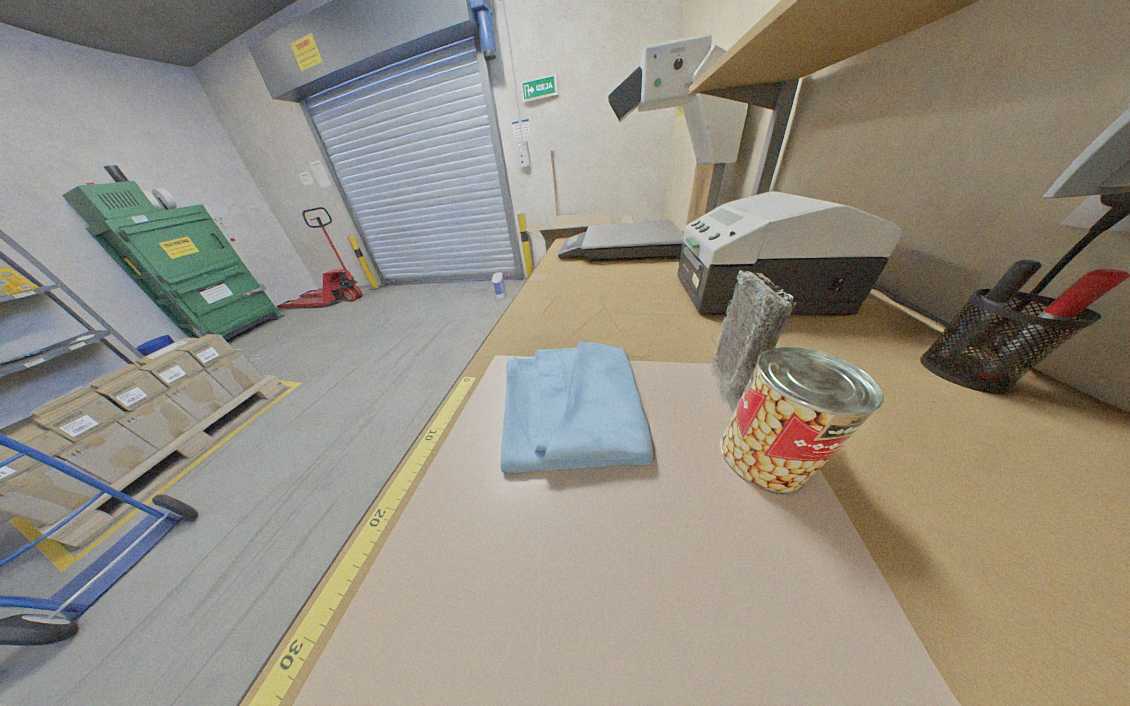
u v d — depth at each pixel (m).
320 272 4.187
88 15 1.769
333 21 1.963
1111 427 0.202
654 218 2.687
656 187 2.521
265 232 3.617
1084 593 0.132
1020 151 0.280
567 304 0.578
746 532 0.194
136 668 0.703
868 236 0.337
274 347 2.653
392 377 1.934
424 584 0.193
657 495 0.228
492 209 2.942
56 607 0.767
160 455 1.325
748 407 0.207
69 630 0.753
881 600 0.147
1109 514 0.157
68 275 2.045
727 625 0.153
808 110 0.661
